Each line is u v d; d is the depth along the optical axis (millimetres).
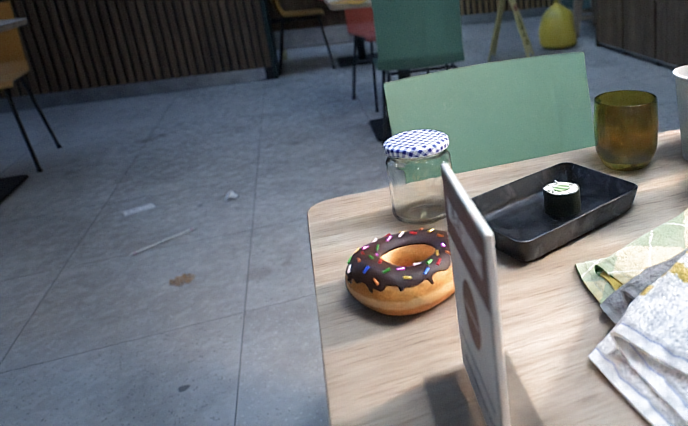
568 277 528
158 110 4135
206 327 1754
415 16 2697
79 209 2604
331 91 4414
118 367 1604
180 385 1527
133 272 2073
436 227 630
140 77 4538
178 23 4559
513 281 526
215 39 4668
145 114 4051
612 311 458
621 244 578
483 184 731
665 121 3370
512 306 491
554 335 453
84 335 1746
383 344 453
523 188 671
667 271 454
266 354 1626
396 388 408
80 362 1631
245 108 4074
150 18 4466
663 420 363
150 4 4442
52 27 4264
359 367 430
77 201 2689
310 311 1805
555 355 432
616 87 4129
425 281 477
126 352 1662
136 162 3145
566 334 454
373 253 507
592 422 372
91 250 2241
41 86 4314
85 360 1638
